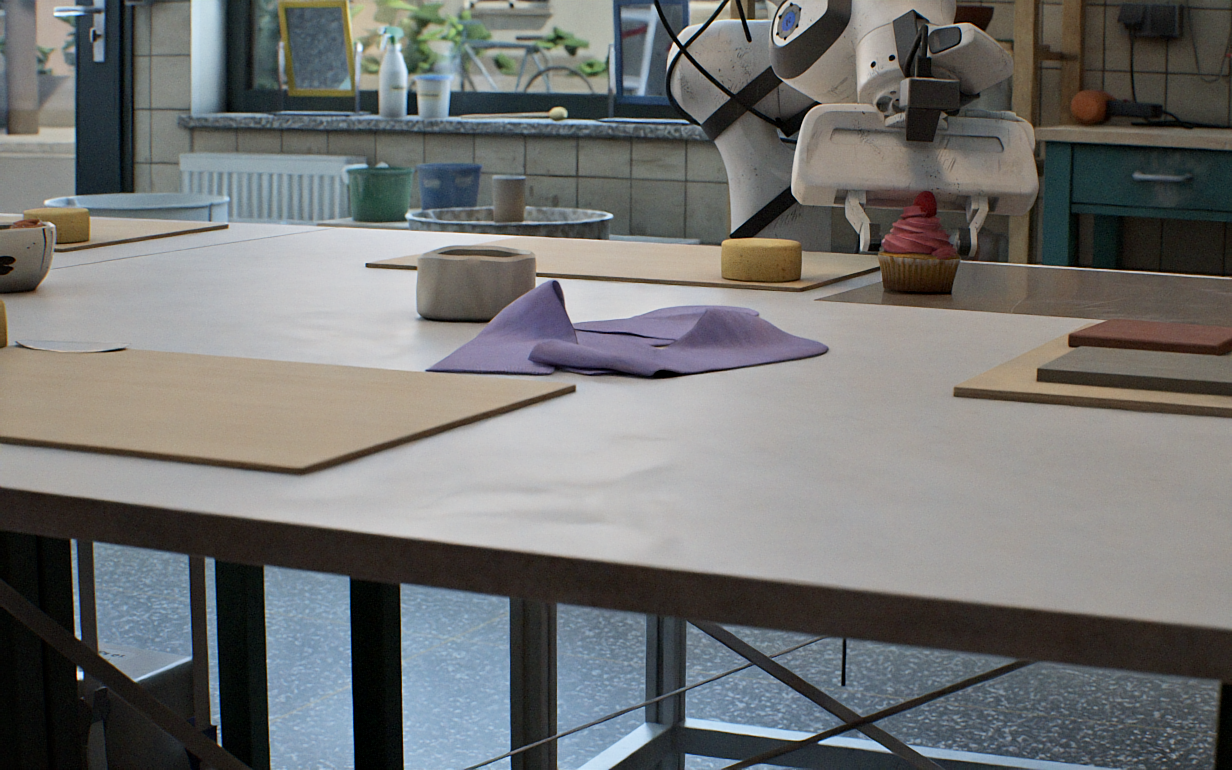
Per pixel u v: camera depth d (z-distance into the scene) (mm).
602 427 1205
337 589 4135
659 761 2915
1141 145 5286
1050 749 3275
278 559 965
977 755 2787
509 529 956
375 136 6158
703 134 5758
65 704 1852
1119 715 3443
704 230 5827
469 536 941
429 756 3192
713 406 1279
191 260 2037
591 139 5911
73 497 1005
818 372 1413
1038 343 1567
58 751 1846
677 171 5832
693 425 1216
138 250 2128
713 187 5801
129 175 6477
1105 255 5349
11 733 1797
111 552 4375
